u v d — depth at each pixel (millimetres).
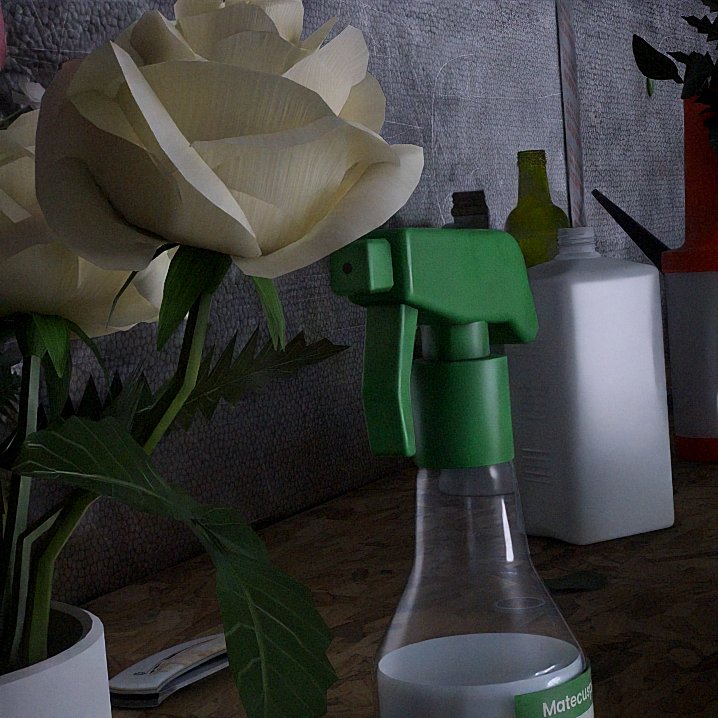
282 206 357
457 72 1704
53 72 1060
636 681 790
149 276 439
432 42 1646
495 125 1802
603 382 1116
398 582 1048
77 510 391
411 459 1560
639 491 1135
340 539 1208
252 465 1279
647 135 2378
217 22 359
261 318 1300
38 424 488
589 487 1112
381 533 1219
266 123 351
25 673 387
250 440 1277
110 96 356
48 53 1056
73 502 391
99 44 1109
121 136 344
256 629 315
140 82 341
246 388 1274
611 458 1121
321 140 356
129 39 379
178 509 337
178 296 362
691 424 1433
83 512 393
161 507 331
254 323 1289
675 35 2554
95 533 1085
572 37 2060
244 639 306
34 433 356
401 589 1028
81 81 351
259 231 358
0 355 480
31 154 440
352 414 1446
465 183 1714
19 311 458
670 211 2481
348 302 1447
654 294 1137
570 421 1106
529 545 1133
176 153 340
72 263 438
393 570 1086
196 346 380
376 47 1523
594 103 2144
